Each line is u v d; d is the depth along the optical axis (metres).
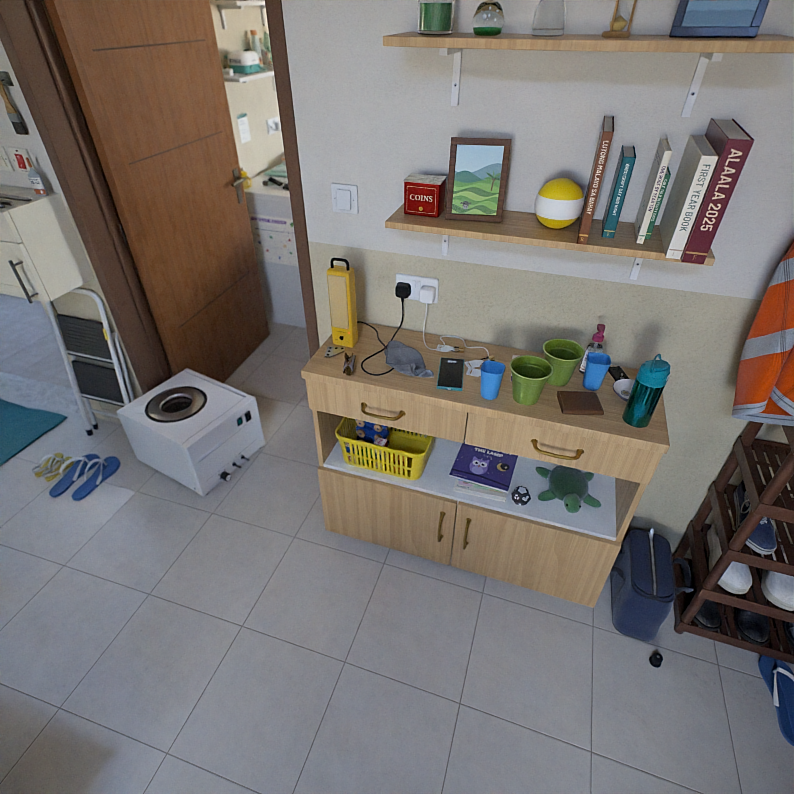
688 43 0.967
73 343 2.349
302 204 1.617
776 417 1.336
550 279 1.514
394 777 1.482
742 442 1.583
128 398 2.550
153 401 2.336
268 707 1.623
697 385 1.564
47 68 1.726
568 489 1.690
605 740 1.559
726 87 1.141
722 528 1.592
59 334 2.339
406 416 1.568
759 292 1.360
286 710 1.616
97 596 1.921
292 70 1.403
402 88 1.342
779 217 1.250
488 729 1.578
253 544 2.101
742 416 1.382
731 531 1.587
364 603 1.898
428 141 1.397
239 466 2.378
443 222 1.353
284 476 2.401
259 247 3.231
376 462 1.823
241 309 3.017
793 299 1.185
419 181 1.338
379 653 1.755
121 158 2.009
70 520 2.198
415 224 1.340
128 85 1.986
